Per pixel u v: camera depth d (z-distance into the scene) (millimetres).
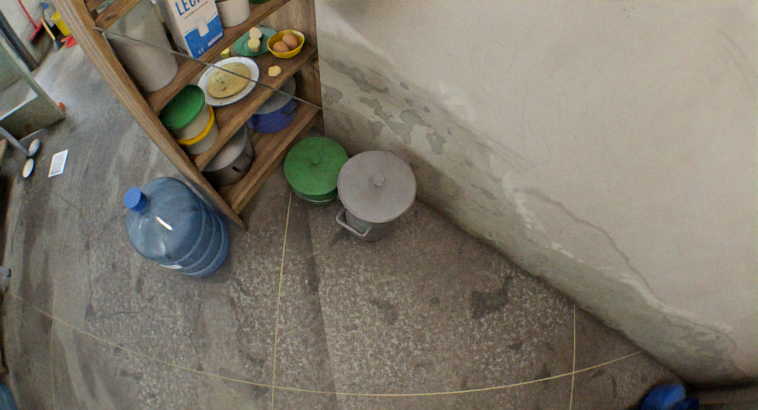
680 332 717
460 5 506
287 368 1015
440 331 1088
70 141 1320
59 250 1086
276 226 1210
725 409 444
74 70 1551
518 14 449
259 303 1097
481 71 610
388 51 721
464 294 1142
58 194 1195
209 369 986
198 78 851
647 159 467
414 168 1094
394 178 933
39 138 1326
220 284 1112
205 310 1070
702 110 295
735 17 133
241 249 1168
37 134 1338
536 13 424
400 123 935
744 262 339
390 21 637
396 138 1012
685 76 289
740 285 373
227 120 794
